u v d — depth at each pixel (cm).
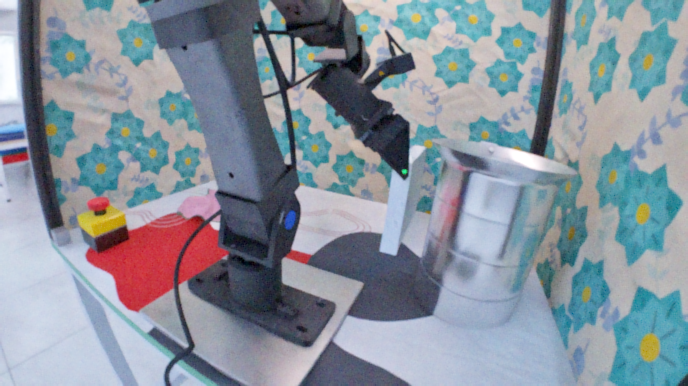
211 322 28.5
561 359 26.5
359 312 34.9
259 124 22.6
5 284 99.7
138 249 41.0
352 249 50.6
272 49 20.8
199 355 24.0
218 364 23.4
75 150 40.6
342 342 29.8
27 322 85.0
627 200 23.0
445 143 38.9
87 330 93.9
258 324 29.2
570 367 25.1
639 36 21.2
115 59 43.5
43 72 31.6
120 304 28.7
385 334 31.5
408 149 41.8
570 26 41.9
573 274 32.0
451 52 58.7
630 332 17.7
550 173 23.5
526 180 25.3
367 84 41.4
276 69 21.9
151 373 85.3
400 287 40.8
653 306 15.9
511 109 57.1
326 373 25.5
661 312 14.8
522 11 49.6
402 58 35.5
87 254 36.4
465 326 32.2
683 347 11.7
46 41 30.5
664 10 16.7
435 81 62.0
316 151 78.6
